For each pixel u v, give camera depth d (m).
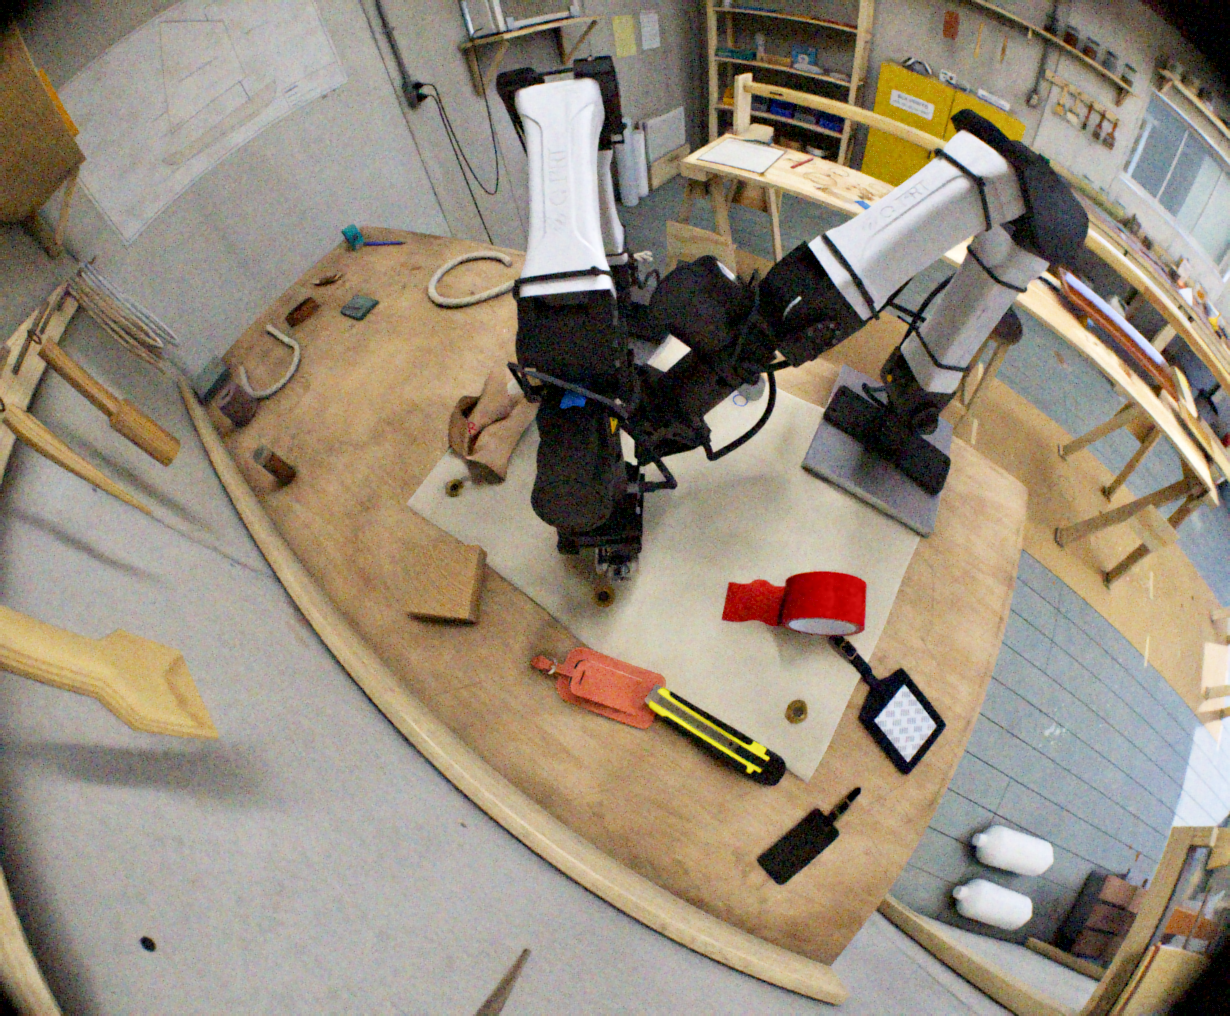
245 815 0.143
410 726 0.393
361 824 0.215
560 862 0.321
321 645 0.437
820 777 0.376
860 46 1.185
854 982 0.255
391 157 1.193
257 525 0.534
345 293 0.885
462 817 0.318
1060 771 0.782
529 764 0.427
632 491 0.408
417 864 0.215
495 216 1.786
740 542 0.502
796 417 0.564
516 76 0.219
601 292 0.269
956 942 0.378
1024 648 1.030
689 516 0.525
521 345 0.287
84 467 0.144
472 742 0.444
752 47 1.763
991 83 0.947
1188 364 0.877
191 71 0.409
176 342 0.542
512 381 0.656
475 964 0.150
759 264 1.972
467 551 0.511
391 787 0.287
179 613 0.236
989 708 0.985
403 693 0.452
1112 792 0.622
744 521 0.512
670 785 0.400
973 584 0.428
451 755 0.387
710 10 1.443
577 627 0.486
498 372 0.593
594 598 0.495
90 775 0.072
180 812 0.106
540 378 0.297
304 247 1.149
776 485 0.526
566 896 0.281
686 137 2.549
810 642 0.441
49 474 0.155
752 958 0.250
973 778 0.899
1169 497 0.569
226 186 0.774
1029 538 1.186
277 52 0.579
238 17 0.382
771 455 0.545
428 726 0.416
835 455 0.513
